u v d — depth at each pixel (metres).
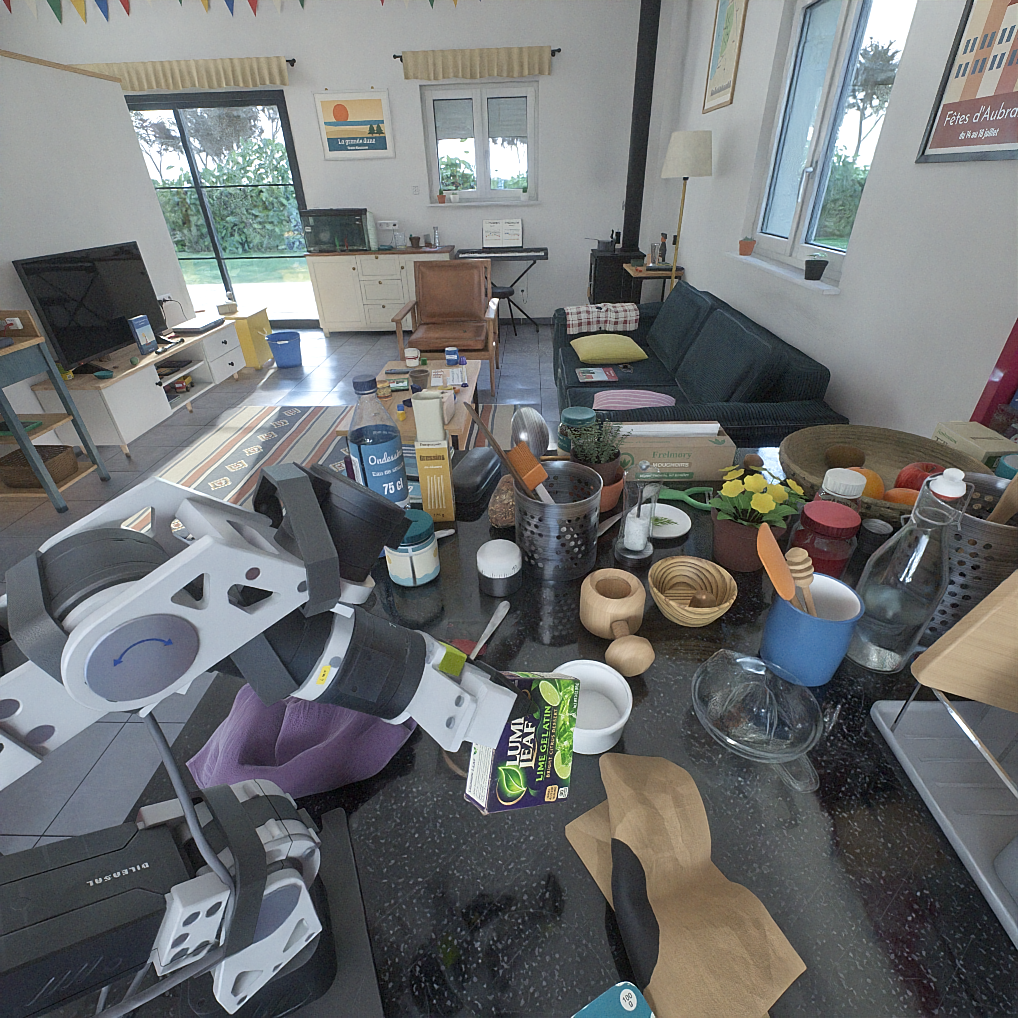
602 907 0.419
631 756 0.487
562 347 3.559
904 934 0.399
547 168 5.152
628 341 3.173
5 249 2.831
